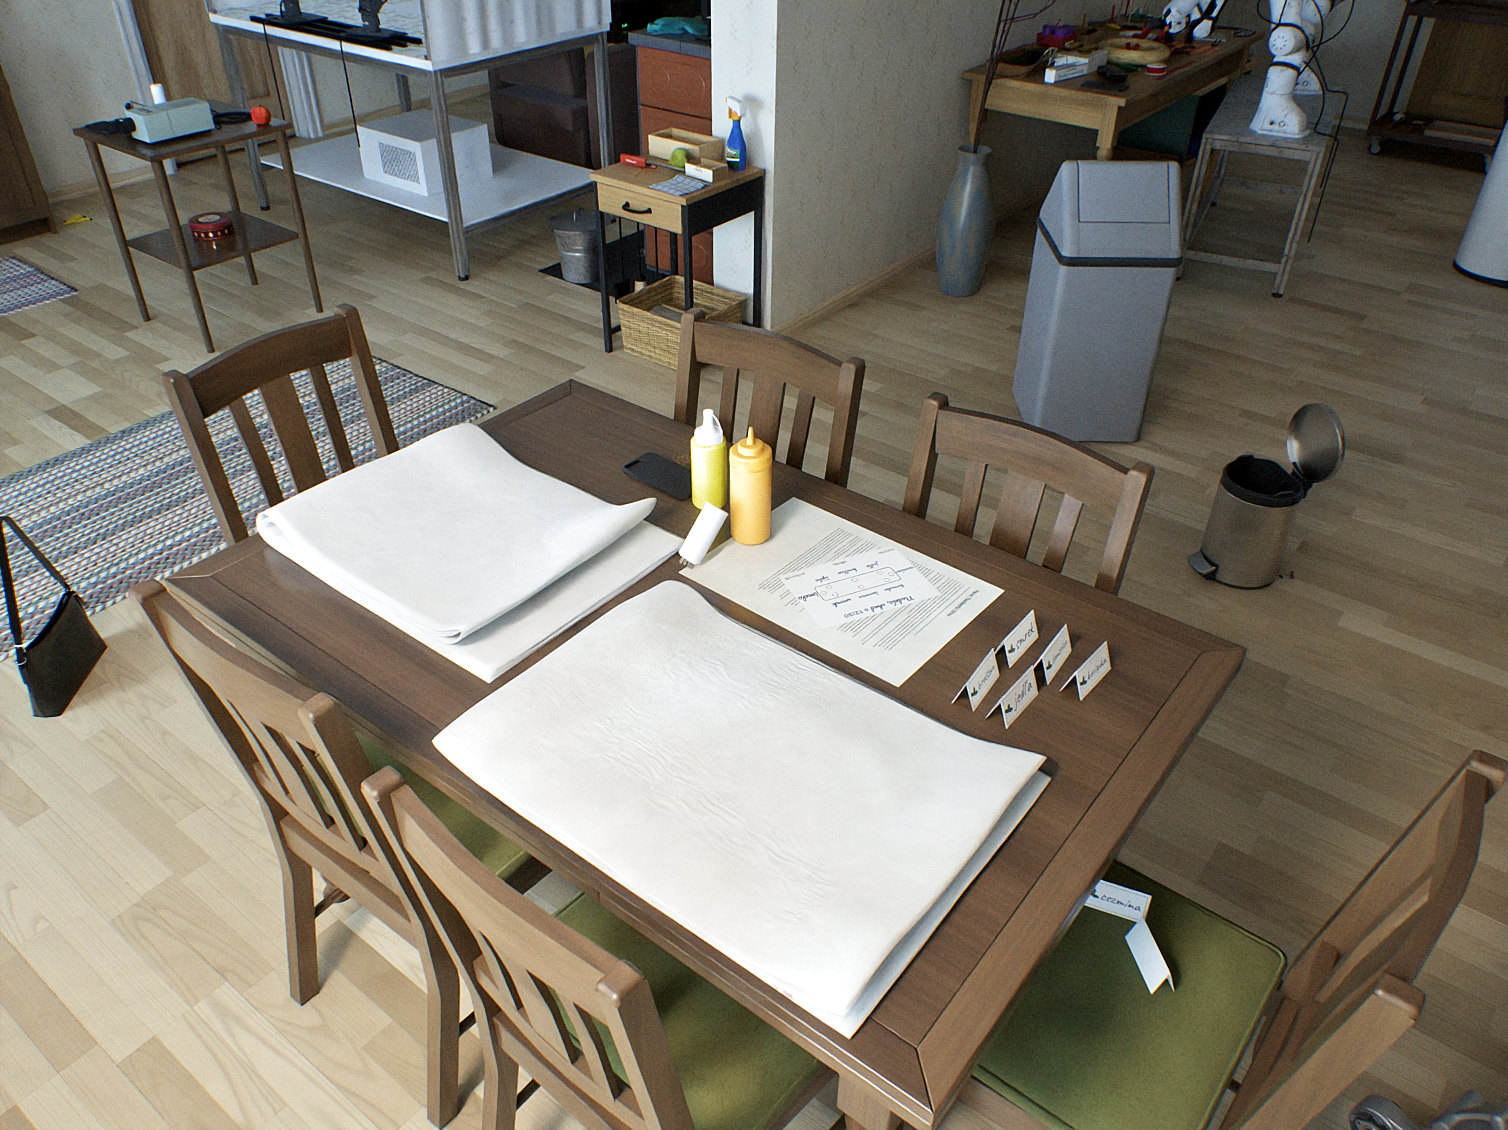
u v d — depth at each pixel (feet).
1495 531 10.847
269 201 18.030
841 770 4.785
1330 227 17.691
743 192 12.710
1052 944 4.232
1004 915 4.259
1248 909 7.306
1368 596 10.006
